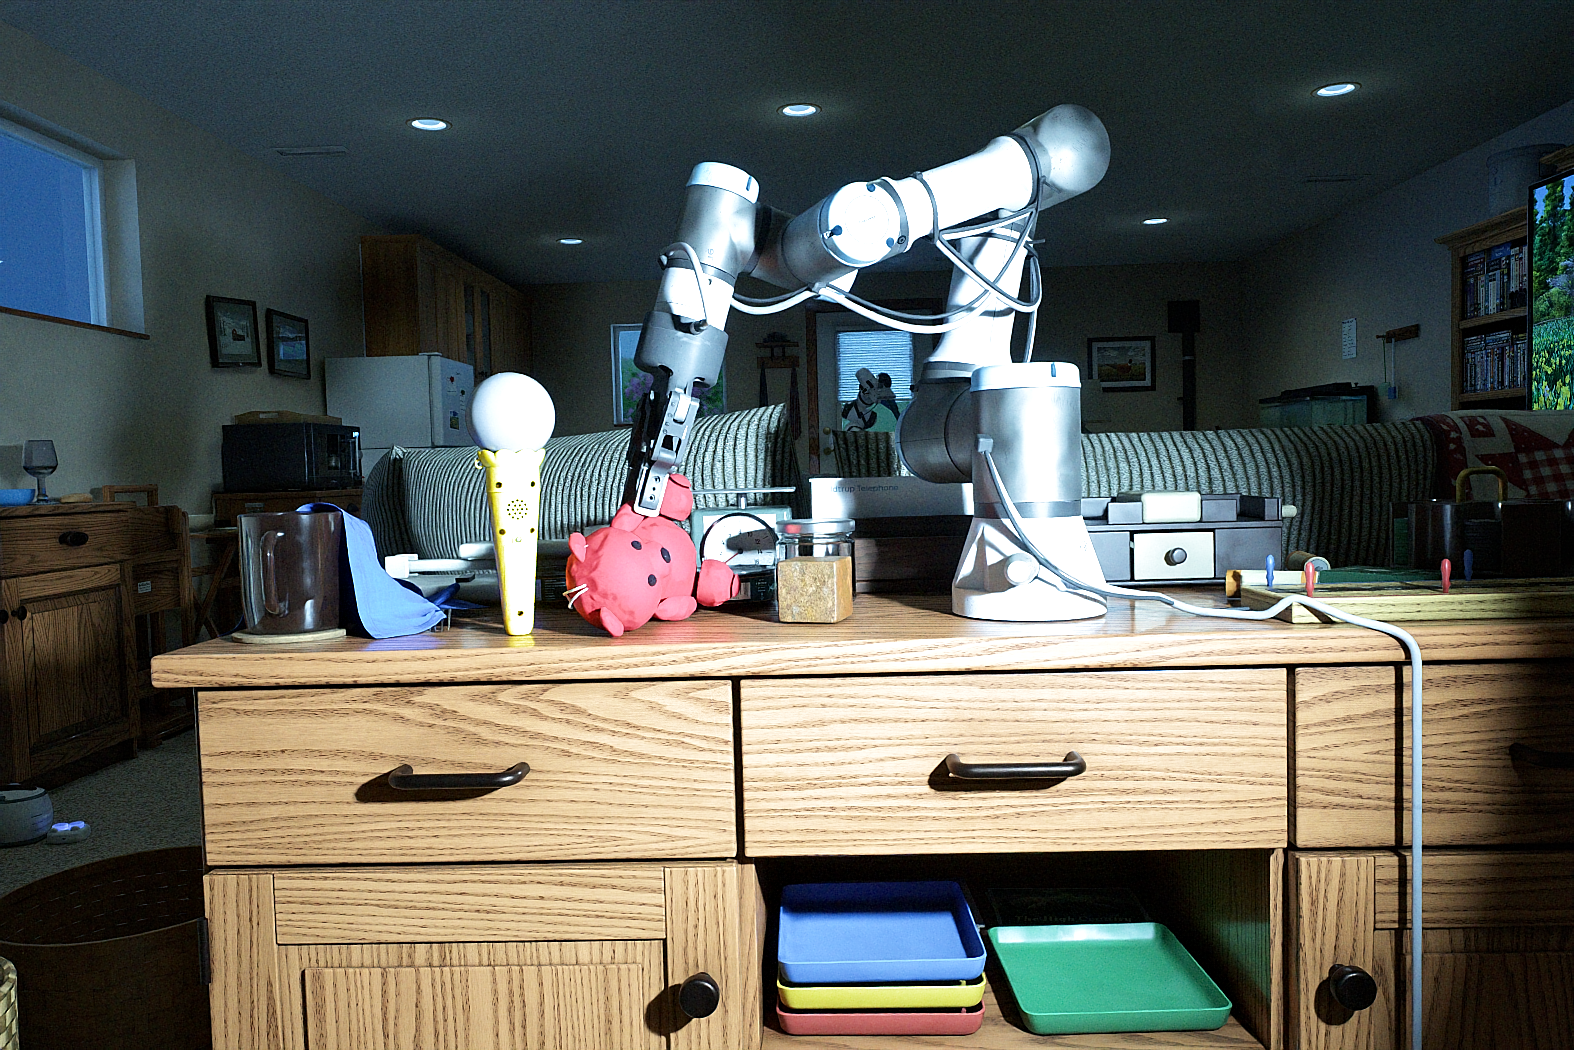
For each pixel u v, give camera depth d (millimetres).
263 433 4671
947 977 894
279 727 849
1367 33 3965
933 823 838
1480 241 5000
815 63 4110
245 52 3853
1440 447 1331
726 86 4331
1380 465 1321
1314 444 1332
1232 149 5426
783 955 929
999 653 813
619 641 843
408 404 5698
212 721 851
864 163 5494
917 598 1059
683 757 841
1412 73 4400
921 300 8623
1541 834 824
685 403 907
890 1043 890
